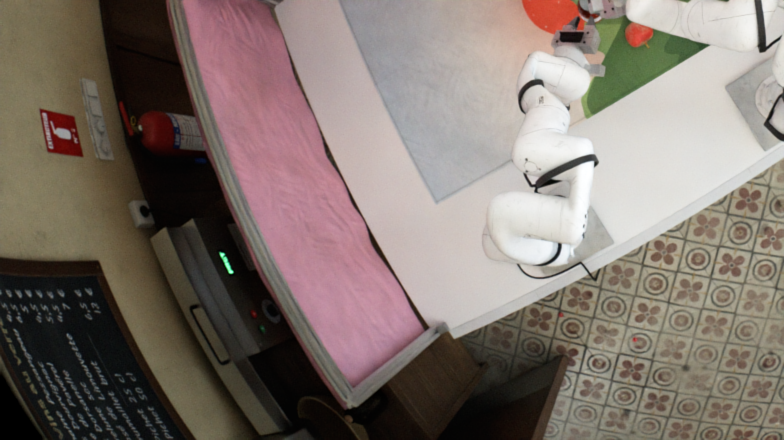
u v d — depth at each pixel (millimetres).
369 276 1363
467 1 1666
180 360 976
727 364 2189
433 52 1635
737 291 2263
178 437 689
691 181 1567
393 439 1334
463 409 1976
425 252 1515
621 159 1579
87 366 510
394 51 1635
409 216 1536
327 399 1309
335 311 1096
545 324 2227
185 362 993
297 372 1370
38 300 448
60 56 1065
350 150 1573
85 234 863
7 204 502
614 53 1638
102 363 592
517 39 1644
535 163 1015
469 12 1660
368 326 1192
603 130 1595
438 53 1635
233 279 1246
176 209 1434
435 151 1576
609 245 1518
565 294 2259
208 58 1147
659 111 1606
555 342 2210
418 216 1537
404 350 1215
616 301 2254
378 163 1567
